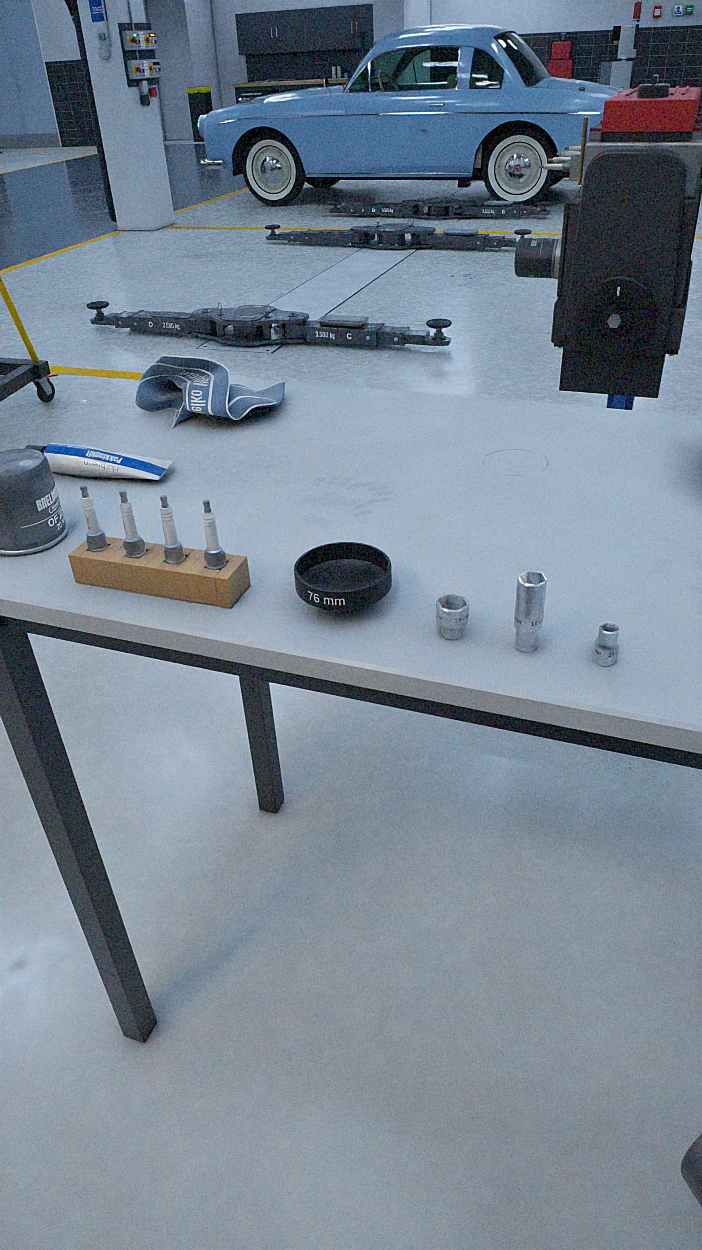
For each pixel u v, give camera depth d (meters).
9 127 15.972
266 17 14.544
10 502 0.778
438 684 0.628
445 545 0.790
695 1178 0.693
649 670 0.623
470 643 0.661
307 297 5.093
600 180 1.470
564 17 13.233
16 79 15.393
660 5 11.581
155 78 6.980
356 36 14.231
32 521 0.796
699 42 11.655
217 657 0.696
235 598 0.721
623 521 0.813
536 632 0.638
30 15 14.651
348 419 1.067
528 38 13.552
